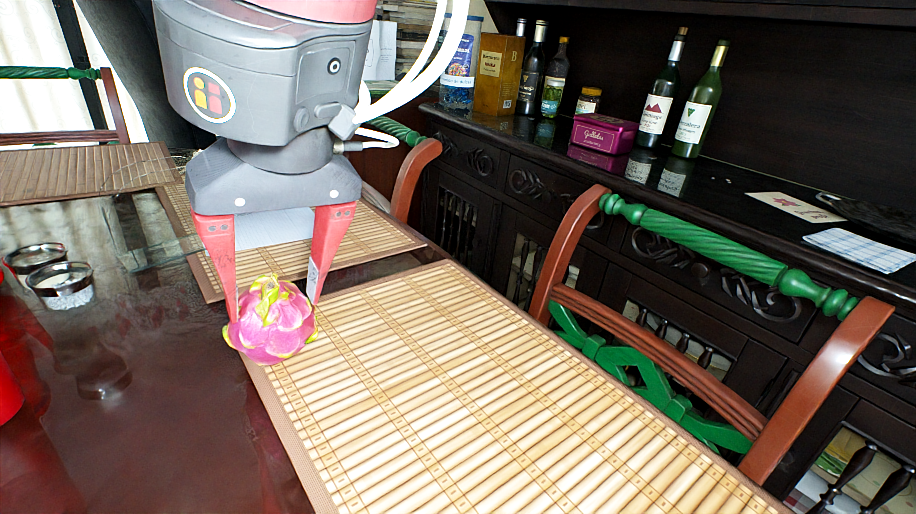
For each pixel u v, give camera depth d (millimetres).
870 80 953
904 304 654
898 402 703
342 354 432
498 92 1457
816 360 472
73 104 2056
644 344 659
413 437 355
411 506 306
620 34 1390
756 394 881
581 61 1527
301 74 191
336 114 228
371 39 1884
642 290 1041
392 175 1883
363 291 531
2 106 1930
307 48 187
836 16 768
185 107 191
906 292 653
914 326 668
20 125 1996
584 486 332
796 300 780
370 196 1072
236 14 170
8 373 335
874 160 977
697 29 1207
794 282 521
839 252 725
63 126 2043
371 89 1701
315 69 200
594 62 1487
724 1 926
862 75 962
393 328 475
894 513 793
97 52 2019
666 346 639
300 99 200
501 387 413
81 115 2084
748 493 343
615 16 1390
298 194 276
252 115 189
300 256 589
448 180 1599
